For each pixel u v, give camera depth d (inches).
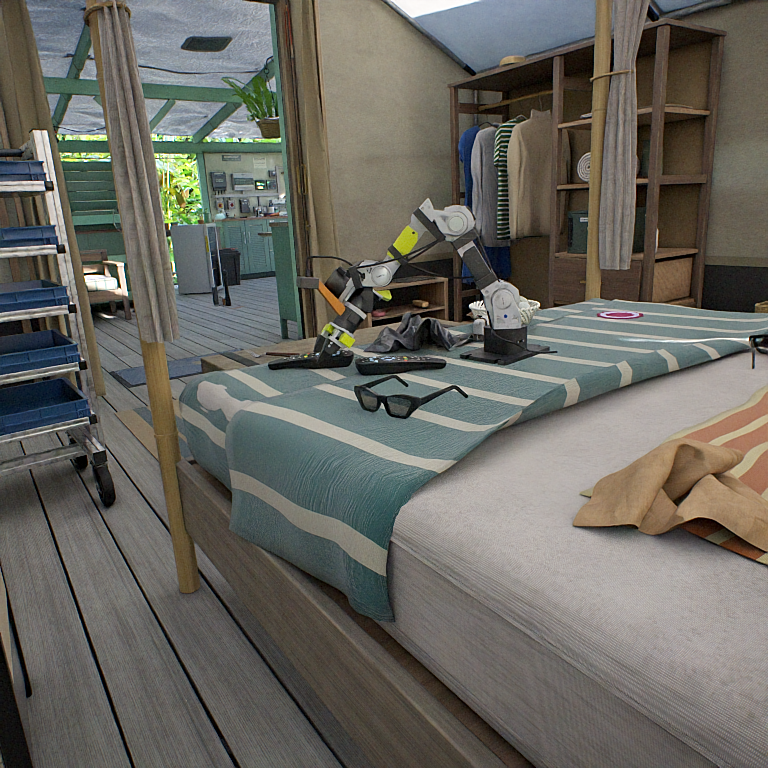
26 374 73.69
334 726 43.86
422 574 27.72
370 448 35.34
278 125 154.91
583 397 40.23
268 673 49.29
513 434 37.01
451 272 180.97
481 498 29.15
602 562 23.51
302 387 49.21
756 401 40.12
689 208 126.99
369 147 157.06
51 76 243.16
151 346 53.82
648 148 128.48
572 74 143.12
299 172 145.42
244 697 46.96
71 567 66.21
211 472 49.52
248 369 56.05
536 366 51.37
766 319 63.02
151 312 50.02
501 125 141.07
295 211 147.88
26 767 35.96
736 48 116.90
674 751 18.07
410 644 29.76
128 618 57.12
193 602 58.99
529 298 167.61
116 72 44.92
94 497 83.02
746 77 116.35
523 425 38.43
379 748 31.80
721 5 117.32
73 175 244.38
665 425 37.21
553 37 146.09
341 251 158.17
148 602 60.15
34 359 74.62
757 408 38.82
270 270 369.38
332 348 53.35
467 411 41.05
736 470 30.42
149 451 98.12
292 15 132.15
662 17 125.06
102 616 57.62
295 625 38.67
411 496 29.88
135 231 48.25
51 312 74.31
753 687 17.26
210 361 79.35
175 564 65.70
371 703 31.54
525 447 34.95
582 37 142.62
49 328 114.44
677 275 125.59
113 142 46.54
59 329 117.17
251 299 274.96
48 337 88.32
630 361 43.62
